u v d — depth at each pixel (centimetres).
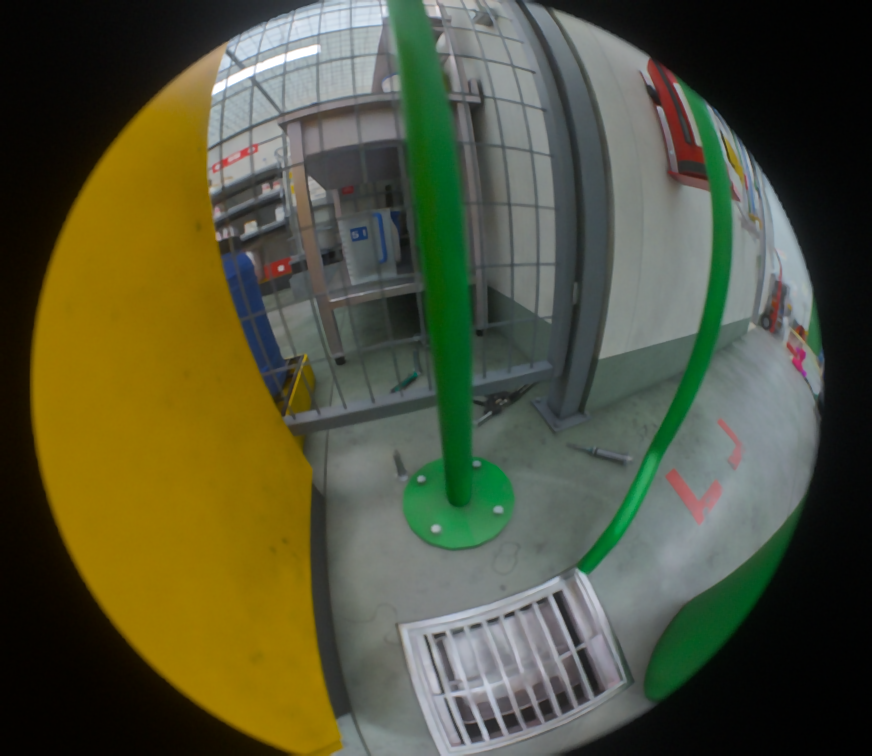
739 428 35.2
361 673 18.1
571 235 33.9
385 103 42.1
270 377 54.7
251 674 5.9
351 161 68.8
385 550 37.0
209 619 7.2
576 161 25.9
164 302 12.4
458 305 22.2
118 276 6.4
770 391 36.5
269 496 25.1
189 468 13.4
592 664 13.9
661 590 18.5
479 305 87.2
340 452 56.1
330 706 9.0
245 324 45.7
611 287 38.1
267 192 186.2
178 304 14.4
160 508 8.7
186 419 14.6
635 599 19.9
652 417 50.7
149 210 7.5
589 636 19.2
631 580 23.2
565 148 24.6
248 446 24.0
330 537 39.0
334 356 39.2
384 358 88.6
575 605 25.1
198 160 11.3
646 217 30.3
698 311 49.0
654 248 34.5
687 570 18.3
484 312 40.3
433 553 36.0
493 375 48.2
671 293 42.1
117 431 6.7
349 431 61.5
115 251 5.3
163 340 12.5
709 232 32.6
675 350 54.8
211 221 17.9
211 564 11.2
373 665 19.6
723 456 32.3
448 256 19.6
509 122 41.3
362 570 33.9
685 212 29.2
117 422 6.8
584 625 21.4
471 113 53.4
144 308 9.9
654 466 24.9
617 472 41.6
